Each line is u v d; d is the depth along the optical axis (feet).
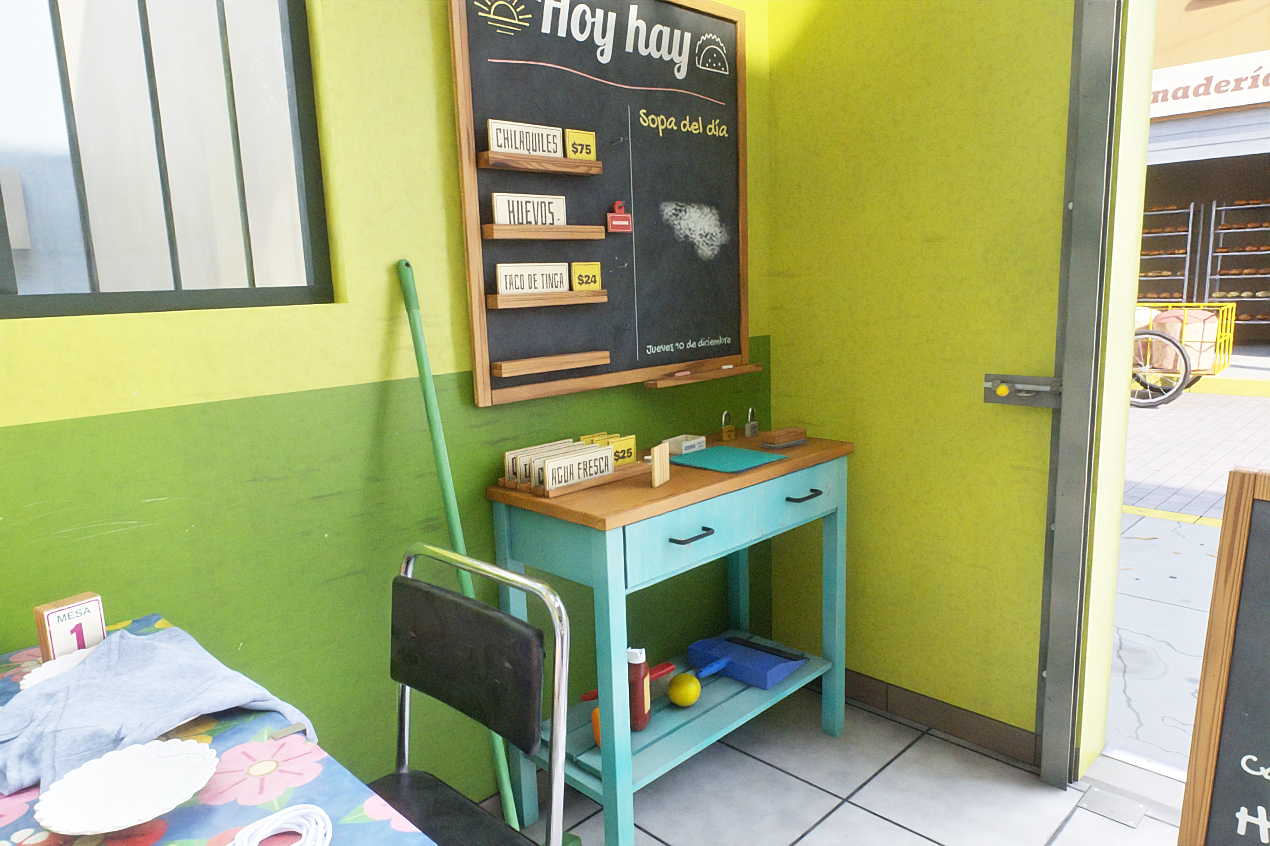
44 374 4.053
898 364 7.216
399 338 5.356
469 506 5.861
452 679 4.004
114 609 4.366
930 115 6.702
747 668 6.901
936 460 7.100
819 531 8.053
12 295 4.081
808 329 7.804
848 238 7.375
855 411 7.581
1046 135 6.122
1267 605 4.191
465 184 5.449
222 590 4.740
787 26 7.490
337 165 4.959
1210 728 4.299
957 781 6.698
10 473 3.995
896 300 7.142
